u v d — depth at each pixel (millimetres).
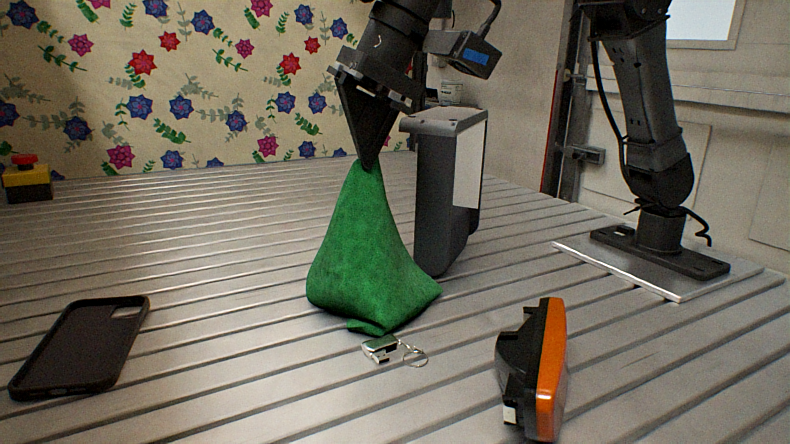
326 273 565
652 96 641
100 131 1075
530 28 2191
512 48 2297
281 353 510
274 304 603
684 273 697
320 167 1257
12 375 462
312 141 1328
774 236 1480
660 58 626
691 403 468
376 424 420
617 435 417
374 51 507
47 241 758
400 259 599
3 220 835
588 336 560
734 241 1584
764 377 499
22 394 427
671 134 671
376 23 506
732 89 1494
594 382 483
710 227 1640
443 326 570
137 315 569
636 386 498
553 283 683
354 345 529
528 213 967
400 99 519
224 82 1174
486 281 682
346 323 570
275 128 1267
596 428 424
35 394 431
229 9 1134
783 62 1398
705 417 441
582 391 469
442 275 695
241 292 637
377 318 531
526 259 761
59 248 736
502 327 573
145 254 734
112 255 719
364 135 555
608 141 1907
